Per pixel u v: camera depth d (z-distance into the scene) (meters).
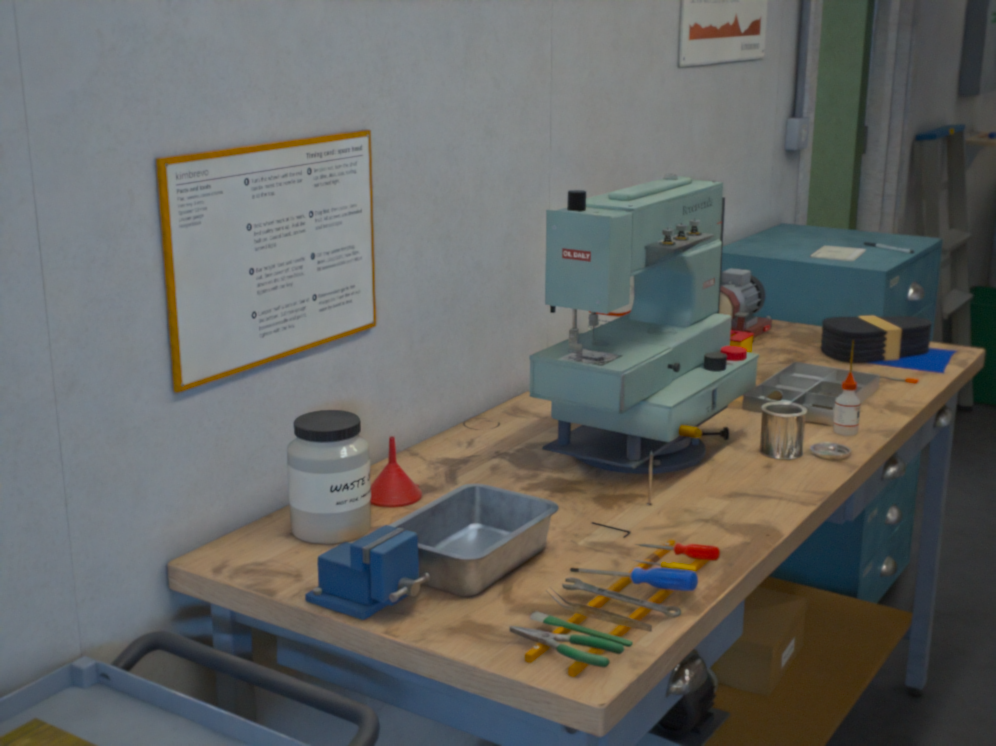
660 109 2.879
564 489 2.061
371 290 2.077
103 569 1.703
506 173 2.382
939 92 4.825
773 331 3.025
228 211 1.778
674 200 2.079
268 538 1.875
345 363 2.067
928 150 4.626
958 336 5.125
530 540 1.785
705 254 2.206
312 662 1.767
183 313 1.737
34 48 1.489
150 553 1.771
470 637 1.587
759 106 3.364
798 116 3.558
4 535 1.561
